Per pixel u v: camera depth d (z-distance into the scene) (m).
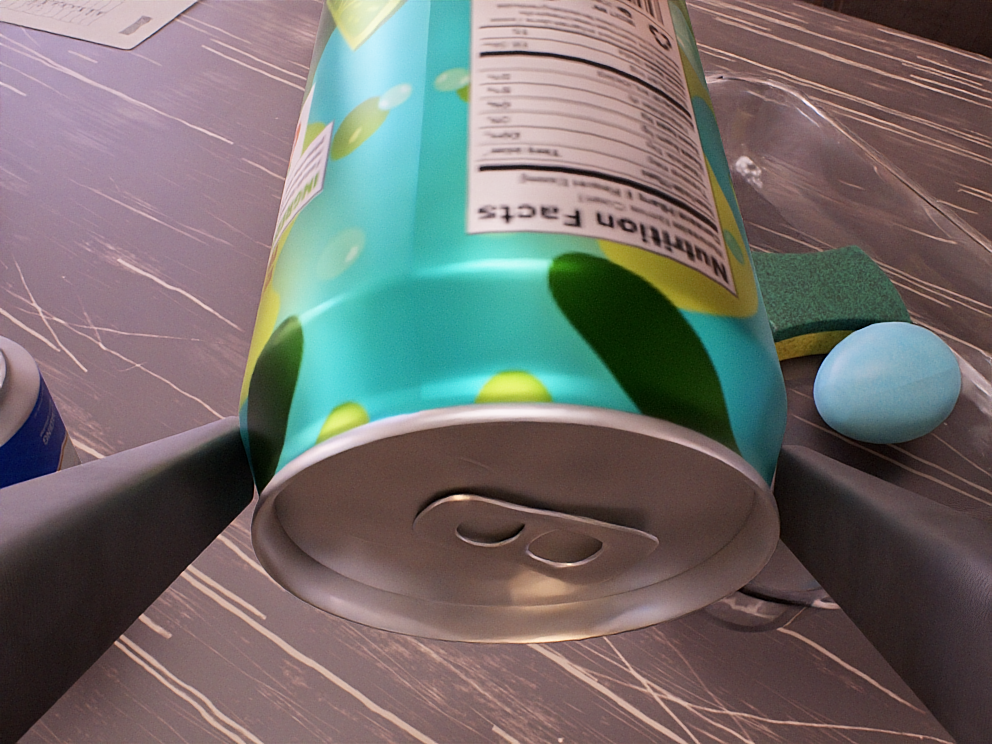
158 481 0.079
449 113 0.093
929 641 0.067
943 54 0.771
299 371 0.084
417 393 0.076
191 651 0.329
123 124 0.584
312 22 0.715
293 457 0.082
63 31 0.668
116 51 0.654
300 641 0.335
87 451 0.391
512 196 0.084
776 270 0.472
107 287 0.469
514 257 0.079
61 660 0.063
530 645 0.342
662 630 0.351
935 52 0.772
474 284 0.078
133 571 0.074
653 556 0.106
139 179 0.541
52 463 0.278
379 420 0.076
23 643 0.058
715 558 0.107
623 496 0.093
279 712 0.315
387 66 0.103
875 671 0.346
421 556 0.105
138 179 0.541
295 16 0.720
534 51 0.099
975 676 0.061
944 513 0.076
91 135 0.571
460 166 0.087
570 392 0.075
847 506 0.085
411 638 0.340
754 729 0.325
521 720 0.320
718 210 0.097
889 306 0.458
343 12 0.122
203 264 0.488
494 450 0.084
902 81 0.725
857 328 0.454
